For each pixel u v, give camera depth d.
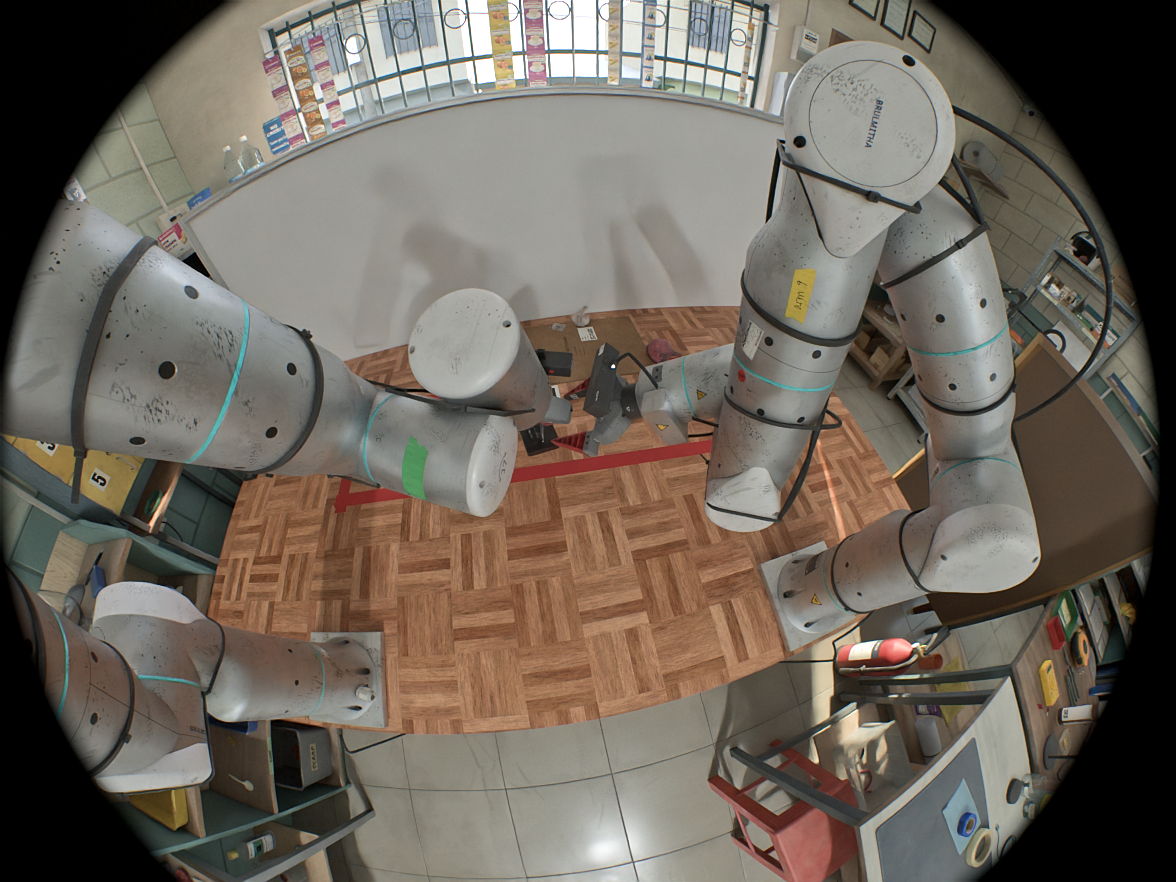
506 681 0.457
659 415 0.416
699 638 0.488
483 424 0.247
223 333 0.093
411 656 0.473
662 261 0.906
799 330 0.191
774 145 0.576
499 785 0.814
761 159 0.618
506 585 0.552
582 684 0.455
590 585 0.550
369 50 0.500
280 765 0.669
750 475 0.317
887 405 1.828
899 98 0.053
